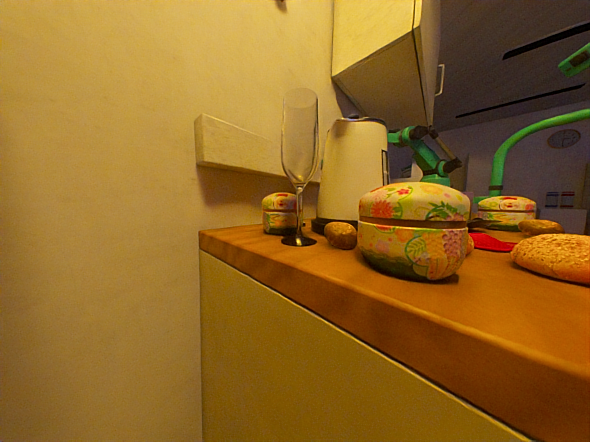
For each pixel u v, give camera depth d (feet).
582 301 0.365
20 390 0.698
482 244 0.769
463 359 0.284
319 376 0.490
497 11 4.703
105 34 0.816
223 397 0.971
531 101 8.775
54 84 0.719
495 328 0.281
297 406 0.559
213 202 1.227
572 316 0.316
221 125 1.086
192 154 1.110
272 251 0.678
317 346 0.489
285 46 1.679
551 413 0.229
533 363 0.237
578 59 1.310
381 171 0.957
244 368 0.791
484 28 5.152
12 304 0.676
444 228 0.399
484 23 5.011
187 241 1.116
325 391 0.478
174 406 1.126
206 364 1.145
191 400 1.204
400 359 0.346
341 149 0.974
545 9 4.637
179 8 1.025
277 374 0.623
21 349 0.696
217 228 1.261
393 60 2.040
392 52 1.935
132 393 0.964
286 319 0.575
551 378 0.228
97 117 0.809
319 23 2.075
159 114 0.976
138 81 0.907
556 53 5.994
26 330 0.703
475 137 11.245
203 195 1.174
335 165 0.997
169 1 0.989
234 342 0.850
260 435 0.721
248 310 0.744
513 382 0.250
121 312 0.908
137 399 0.982
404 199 0.416
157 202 0.989
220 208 1.269
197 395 1.232
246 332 0.764
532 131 1.624
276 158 1.459
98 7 0.796
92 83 0.794
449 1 4.470
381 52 1.938
